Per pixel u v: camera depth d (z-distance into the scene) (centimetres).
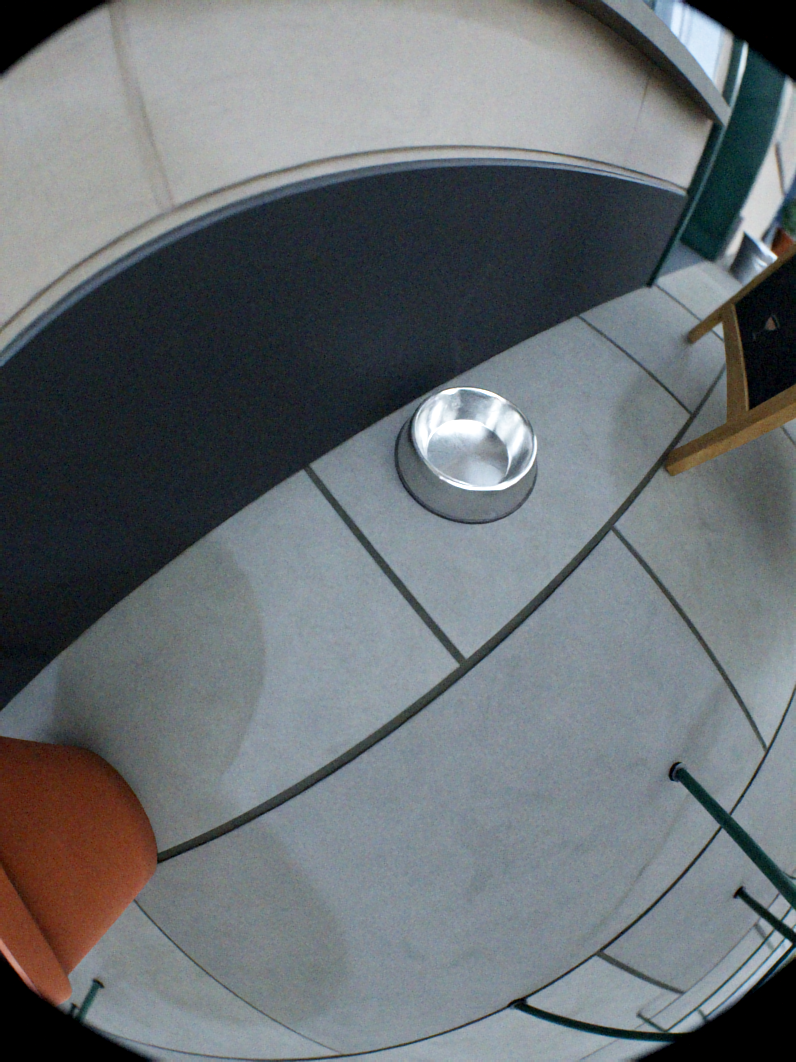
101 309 14.6
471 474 43.3
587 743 31.3
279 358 28.4
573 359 54.1
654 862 23.0
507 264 35.5
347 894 24.5
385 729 33.2
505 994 14.9
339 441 44.9
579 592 38.3
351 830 28.1
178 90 6.6
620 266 52.1
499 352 52.7
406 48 9.1
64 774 19.6
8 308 10.0
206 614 37.2
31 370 13.4
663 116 18.5
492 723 32.9
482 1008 13.6
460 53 10.2
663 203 38.9
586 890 22.9
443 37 8.4
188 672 34.4
